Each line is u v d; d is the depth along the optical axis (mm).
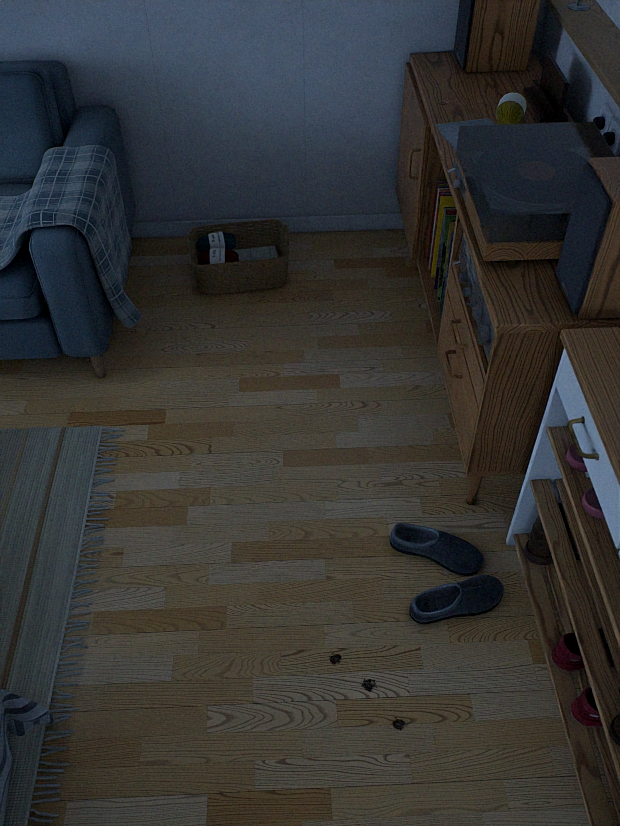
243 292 2991
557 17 2539
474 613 2031
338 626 2023
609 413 1471
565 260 1749
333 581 2115
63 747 1815
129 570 2147
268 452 2434
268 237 3117
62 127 2711
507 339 1747
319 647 1984
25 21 2629
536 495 1935
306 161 3045
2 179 2713
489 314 1770
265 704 1884
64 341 2464
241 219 3213
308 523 2247
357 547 2189
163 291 3001
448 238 2390
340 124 2941
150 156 3002
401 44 2736
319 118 2920
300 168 3066
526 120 2365
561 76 2299
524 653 1966
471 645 1982
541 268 1852
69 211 2261
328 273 3067
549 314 1735
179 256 3158
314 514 2269
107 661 1965
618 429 1443
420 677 1926
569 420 1647
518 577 2117
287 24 2672
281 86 2826
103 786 1759
